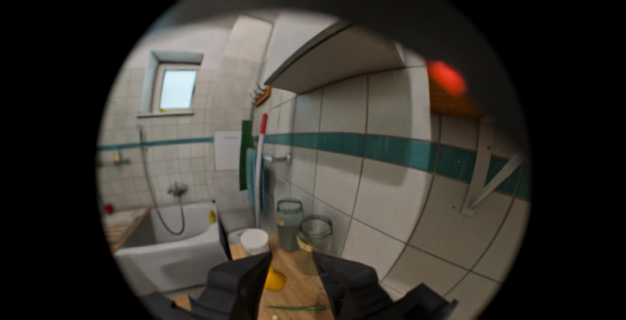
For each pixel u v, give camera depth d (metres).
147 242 0.457
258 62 0.818
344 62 0.189
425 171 0.161
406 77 0.153
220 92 0.715
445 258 0.114
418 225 0.167
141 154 0.465
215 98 0.705
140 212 0.423
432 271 0.127
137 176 0.451
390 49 0.118
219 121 0.788
